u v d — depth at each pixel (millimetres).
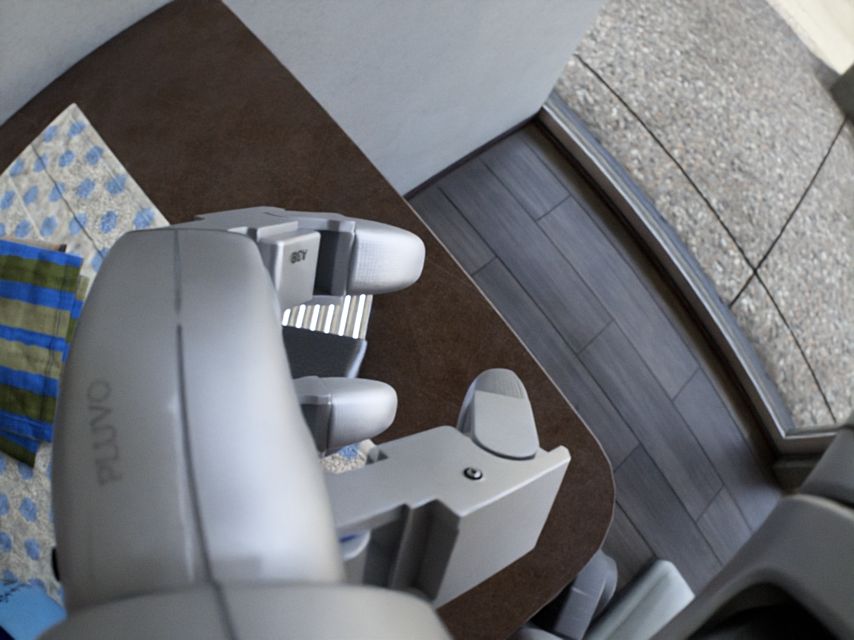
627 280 1281
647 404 1219
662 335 1266
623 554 1130
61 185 257
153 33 294
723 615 58
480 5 626
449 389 274
